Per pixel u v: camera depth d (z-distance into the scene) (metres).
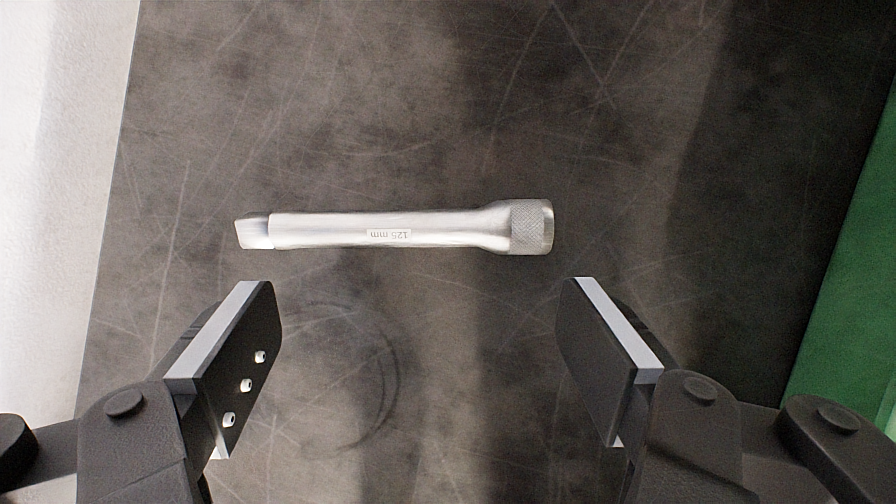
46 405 0.222
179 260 0.175
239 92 0.170
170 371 0.071
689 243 0.166
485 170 0.168
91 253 0.230
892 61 0.159
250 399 0.090
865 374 0.132
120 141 0.173
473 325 0.171
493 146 0.167
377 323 0.173
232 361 0.082
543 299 0.169
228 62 0.170
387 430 0.175
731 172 0.164
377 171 0.169
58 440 0.063
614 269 0.168
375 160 0.169
